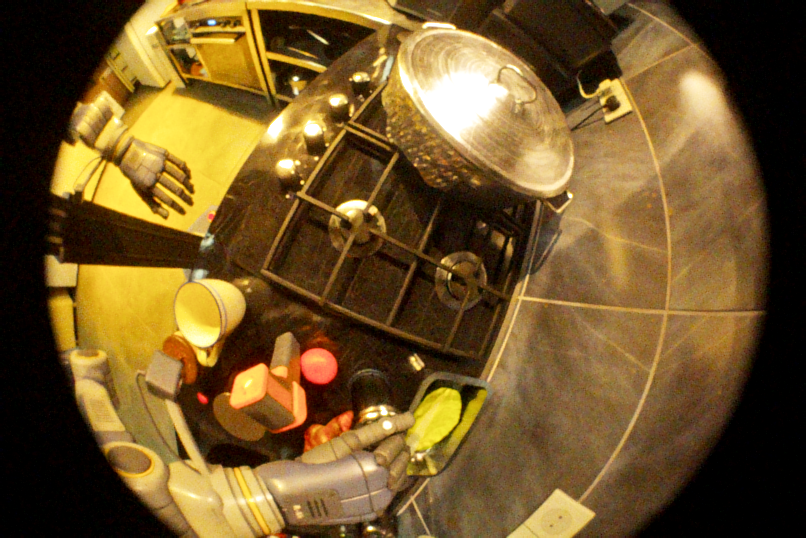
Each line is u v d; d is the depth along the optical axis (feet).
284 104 3.631
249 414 0.438
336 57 2.279
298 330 1.022
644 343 0.494
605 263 0.863
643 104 0.642
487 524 0.484
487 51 0.933
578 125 1.318
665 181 0.543
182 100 2.624
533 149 0.914
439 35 0.838
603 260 0.881
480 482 0.770
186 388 0.717
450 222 1.300
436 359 1.241
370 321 1.032
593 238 0.994
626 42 0.609
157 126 2.366
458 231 1.313
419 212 1.244
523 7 0.792
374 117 1.202
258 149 1.001
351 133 1.076
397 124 0.959
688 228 0.396
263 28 1.483
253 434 0.546
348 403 1.060
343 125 1.140
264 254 0.974
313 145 1.054
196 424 0.682
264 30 1.534
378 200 1.177
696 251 0.340
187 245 1.918
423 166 1.012
